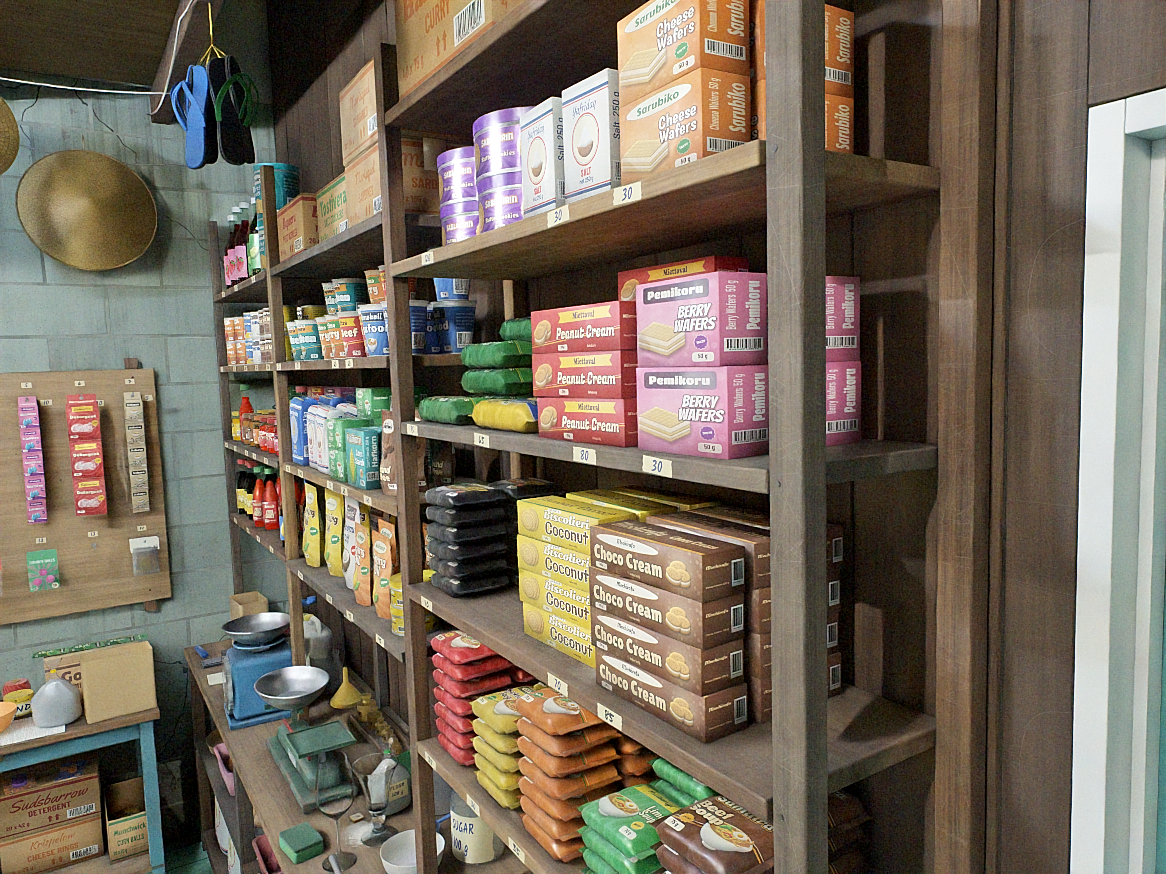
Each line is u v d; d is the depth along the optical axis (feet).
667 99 2.660
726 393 2.567
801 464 2.220
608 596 3.165
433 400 4.569
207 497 10.361
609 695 3.203
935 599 2.924
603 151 3.007
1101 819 2.498
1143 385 2.452
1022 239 2.570
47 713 8.375
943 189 2.656
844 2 3.057
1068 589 2.533
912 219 2.885
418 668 4.996
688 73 2.566
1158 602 2.509
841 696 3.127
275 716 7.971
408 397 4.856
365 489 5.690
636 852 3.236
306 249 6.590
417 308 5.250
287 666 8.024
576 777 3.759
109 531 9.707
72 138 9.364
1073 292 2.455
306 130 9.288
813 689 2.292
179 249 10.020
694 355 2.670
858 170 2.460
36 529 9.316
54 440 9.357
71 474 9.466
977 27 2.522
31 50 8.339
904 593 3.032
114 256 9.438
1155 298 2.407
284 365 7.110
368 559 6.058
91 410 9.309
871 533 3.136
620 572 3.096
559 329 3.318
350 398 7.598
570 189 3.193
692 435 2.713
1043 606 2.603
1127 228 2.346
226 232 10.292
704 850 2.842
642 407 2.921
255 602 9.894
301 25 9.133
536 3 3.188
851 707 3.027
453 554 4.527
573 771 3.693
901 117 2.891
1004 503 2.697
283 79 9.981
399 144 4.734
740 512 3.424
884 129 2.953
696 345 2.657
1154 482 2.448
